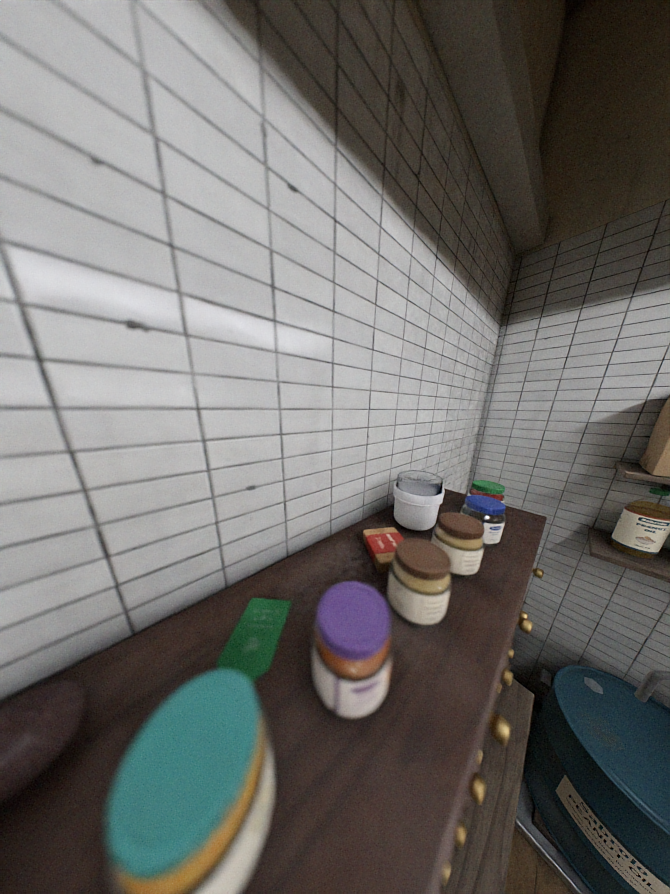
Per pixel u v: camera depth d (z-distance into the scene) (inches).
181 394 8.94
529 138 19.00
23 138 5.56
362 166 12.07
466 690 7.51
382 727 6.62
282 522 13.92
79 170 6.20
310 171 10.33
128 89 6.45
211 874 3.74
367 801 5.37
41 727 5.65
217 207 8.38
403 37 11.98
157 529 9.44
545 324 30.36
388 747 6.23
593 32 23.84
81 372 7.05
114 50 6.15
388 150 12.97
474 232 21.98
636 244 24.07
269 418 11.74
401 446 21.82
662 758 23.10
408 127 13.58
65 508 7.49
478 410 36.01
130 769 3.96
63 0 5.51
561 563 33.43
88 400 7.29
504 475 37.04
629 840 20.93
